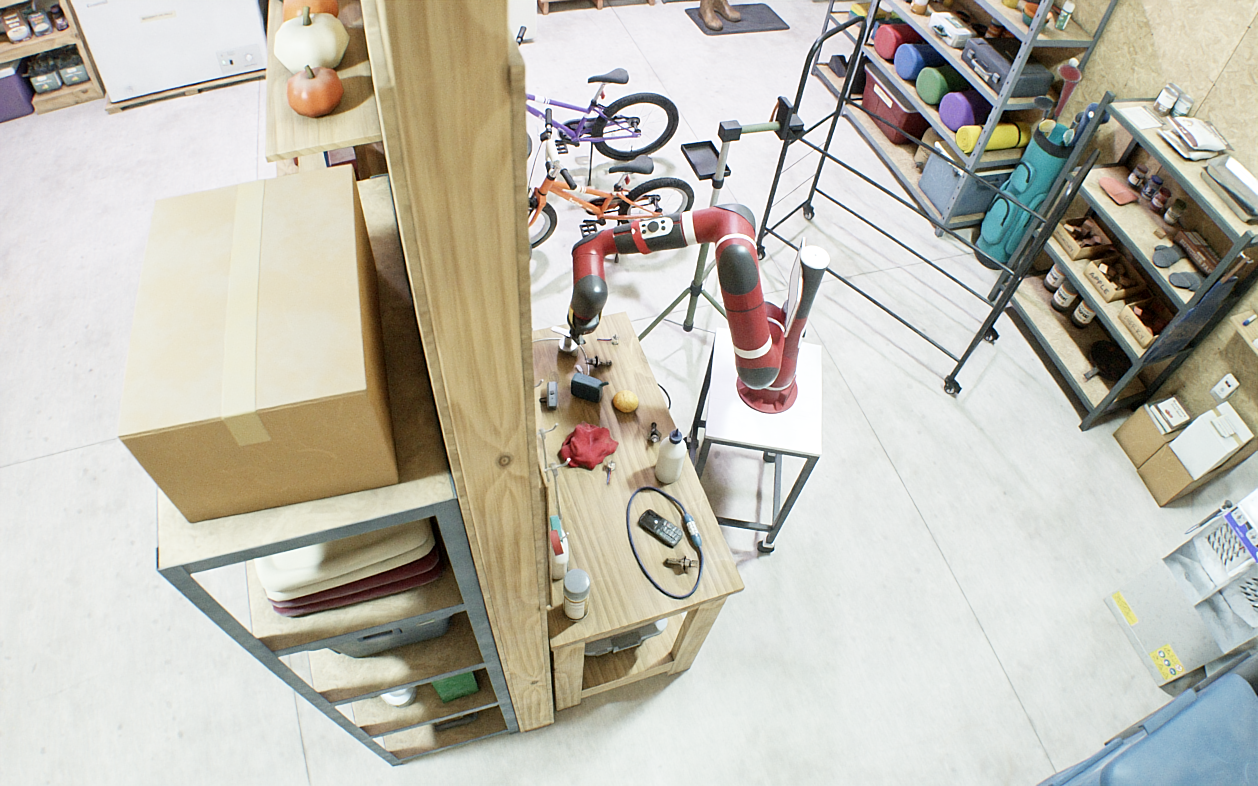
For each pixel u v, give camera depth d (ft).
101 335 10.740
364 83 5.291
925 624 9.471
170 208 3.466
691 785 8.075
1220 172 8.759
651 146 14.135
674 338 11.839
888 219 14.121
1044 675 9.152
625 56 16.560
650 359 11.552
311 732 7.913
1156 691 9.083
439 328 2.572
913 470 10.858
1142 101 9.904
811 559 9.885
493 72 1.874
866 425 11.245
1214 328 10.253
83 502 9.107
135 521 9.074
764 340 6.584
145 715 7.685
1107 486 11.026
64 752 7.238
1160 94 9.616
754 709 8.658
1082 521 10.608
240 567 8.940
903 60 13.699
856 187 14.586
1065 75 10.943
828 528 10.178
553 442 7.261
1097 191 10.510
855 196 14.412
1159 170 10.570
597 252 6.584
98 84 14.090
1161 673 9.032
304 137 4.868
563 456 7.107
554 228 12.248
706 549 6.775
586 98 15.412
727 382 8.264
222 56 14.233
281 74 5.304
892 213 14.244
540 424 7.363
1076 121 11.412
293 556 4.190
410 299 4.293
